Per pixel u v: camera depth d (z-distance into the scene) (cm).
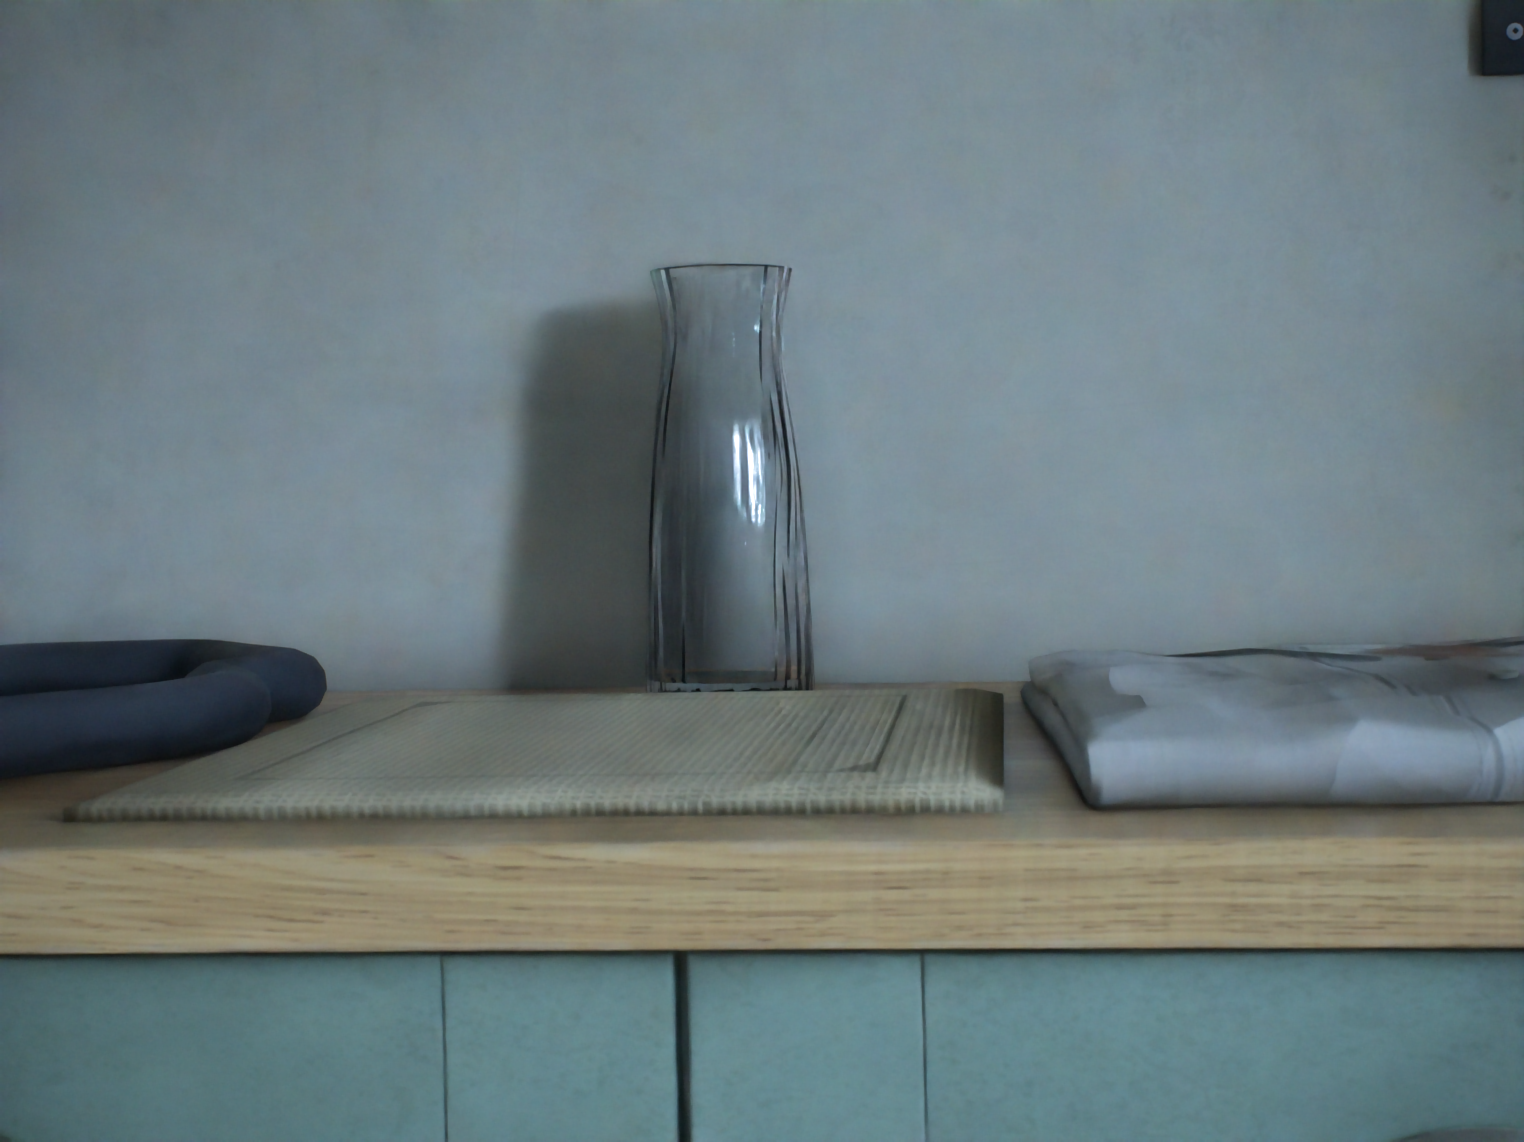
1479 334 122.6
